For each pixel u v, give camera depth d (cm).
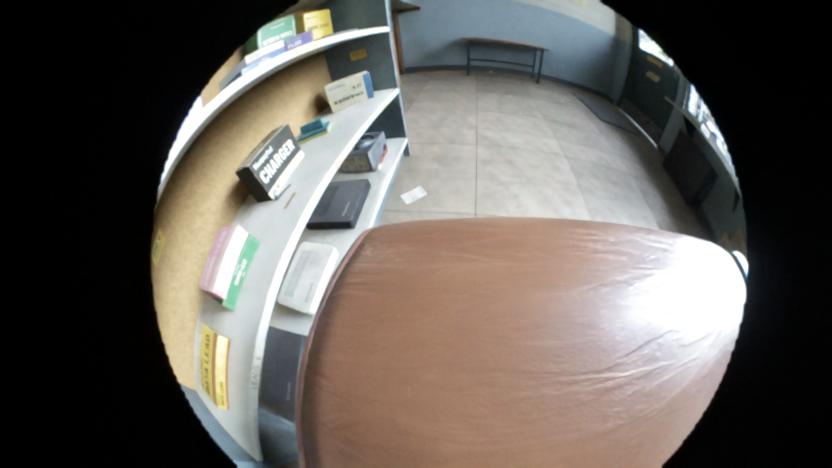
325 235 56.2
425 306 6.4
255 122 30.1
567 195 75.0
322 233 56.7
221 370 15.1
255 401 16.1
